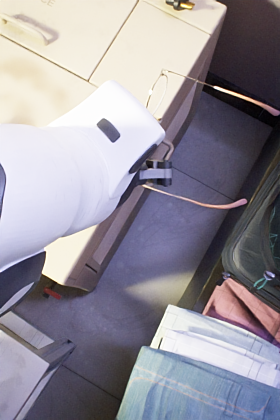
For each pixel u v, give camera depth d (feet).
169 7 2.624
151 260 4.200
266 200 2.338
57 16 2.626
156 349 2.330
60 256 2.378
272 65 3.612
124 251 4.218
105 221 2.558
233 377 2.246
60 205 0.982
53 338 3.720
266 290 2.261
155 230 4.249
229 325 2.466
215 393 2.209
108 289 4.159
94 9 2.631
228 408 2.195
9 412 2.778
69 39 2.599
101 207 1.224
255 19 3.240
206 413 2.197
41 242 1.000
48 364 2.824
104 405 3.982
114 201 1.306
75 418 3.966
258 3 3.084
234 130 4.412
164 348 2.336
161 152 3.302
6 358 2.834
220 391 2.209
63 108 2.523
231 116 4.438
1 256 0.907
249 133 4.405
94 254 2.888
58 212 0.983
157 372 2.261
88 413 3.972
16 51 2.587
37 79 2.555
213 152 4.376
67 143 1.130
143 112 1.235
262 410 2.201
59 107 2.524
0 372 2.820
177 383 2.248
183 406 2.217
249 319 2.504
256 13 3.181
